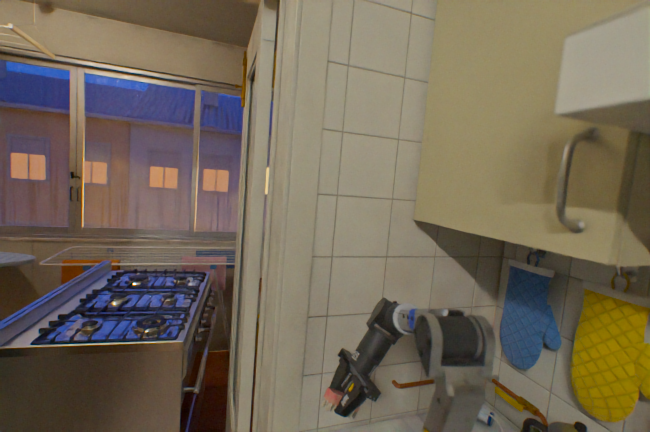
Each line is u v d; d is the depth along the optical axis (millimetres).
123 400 1175
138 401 1187
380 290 840
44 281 2337
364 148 779
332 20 719
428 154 785
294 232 741
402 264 852
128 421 1187
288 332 764
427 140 791
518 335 846
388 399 888
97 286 1666
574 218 463
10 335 1112
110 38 2296
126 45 2332
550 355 816
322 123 732
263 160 912
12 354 1077
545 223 503
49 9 2170
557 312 804
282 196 738
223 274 2348
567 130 478
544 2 521
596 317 680
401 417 910
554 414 800
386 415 893
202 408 2107
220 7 1997
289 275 749
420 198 807
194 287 1750
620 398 634
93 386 1146
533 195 524
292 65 703
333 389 692
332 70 732
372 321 690
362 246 808
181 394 1224
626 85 285
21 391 1096
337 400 667
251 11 2015
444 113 737
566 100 334
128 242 2482
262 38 873
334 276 793
